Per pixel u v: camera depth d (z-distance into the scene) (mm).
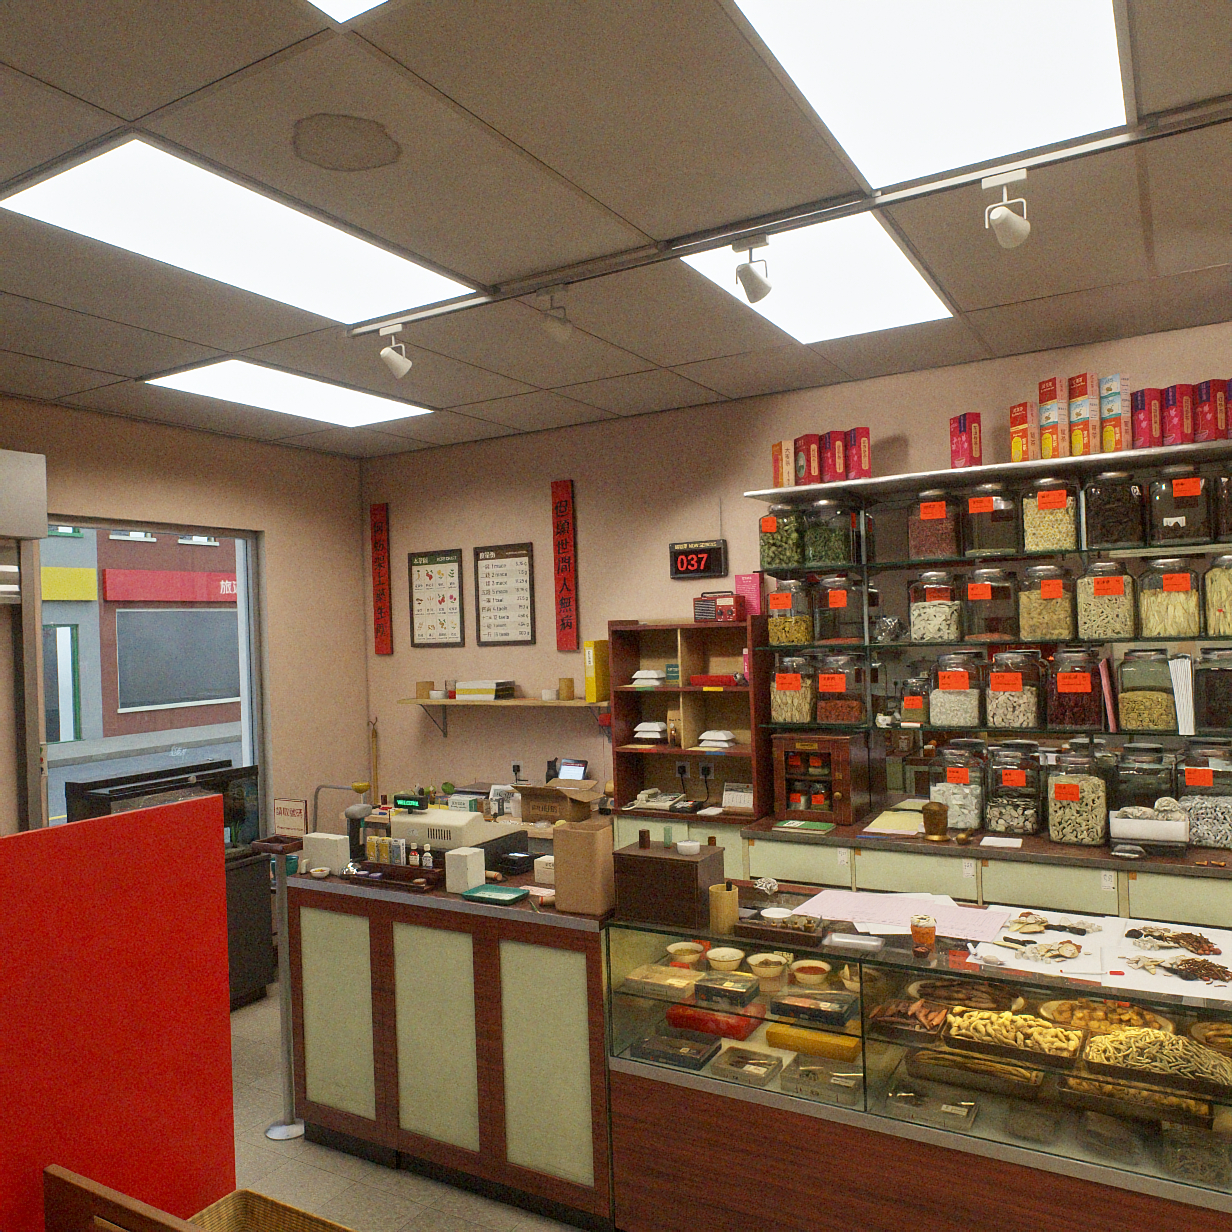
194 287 3020
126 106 1989
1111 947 2445
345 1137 3392
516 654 5488
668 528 4992
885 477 4070
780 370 4269
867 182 2423
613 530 5157
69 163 2186
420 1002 3184
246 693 5520
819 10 1737
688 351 3921
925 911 2781
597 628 5216
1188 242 2935
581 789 4873
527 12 1731
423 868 3255
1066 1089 2462
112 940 1575
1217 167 2439
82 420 4540
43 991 1478
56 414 4435
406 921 3196
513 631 5488
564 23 1766
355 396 4423
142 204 2412
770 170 2371
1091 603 3773
